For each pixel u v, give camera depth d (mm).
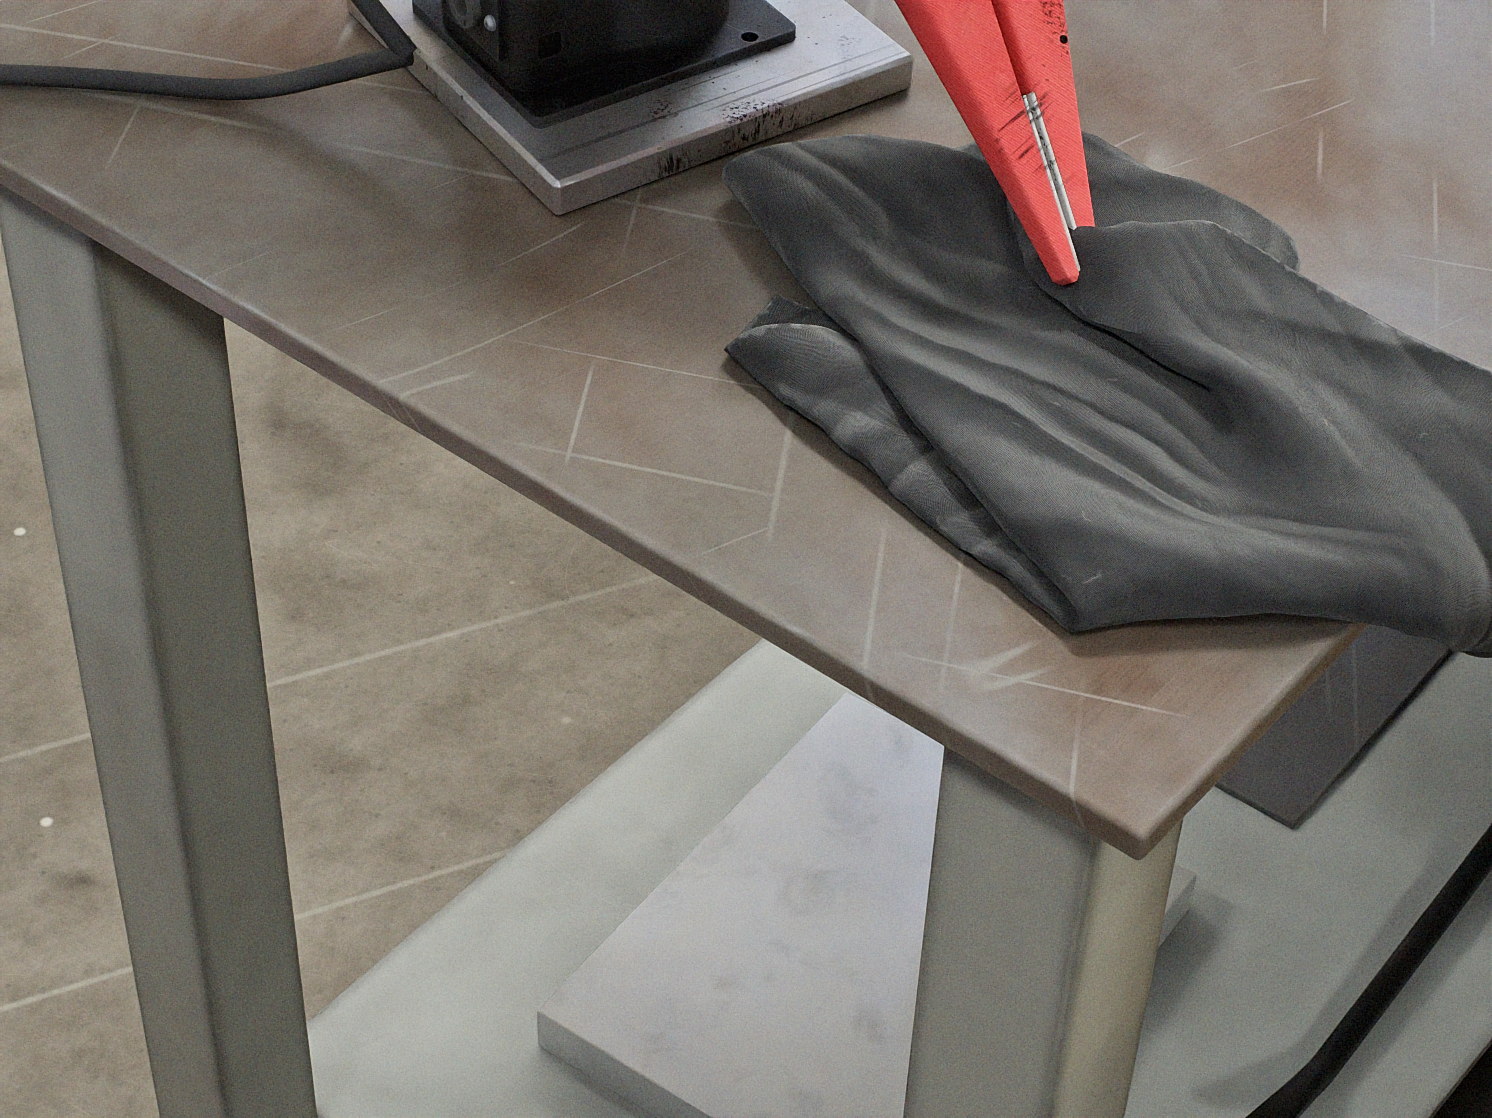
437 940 1370
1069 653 734
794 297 836
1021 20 800
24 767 1719
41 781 1712
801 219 842
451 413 795
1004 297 833
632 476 778
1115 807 697
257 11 936
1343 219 872
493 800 1711
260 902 1169
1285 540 753
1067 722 717
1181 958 1375
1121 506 745
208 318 975
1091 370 796
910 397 780
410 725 1753
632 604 1835
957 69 793
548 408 798
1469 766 1471
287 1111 1265
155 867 1137
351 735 1746
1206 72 927
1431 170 891
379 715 1758
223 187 867
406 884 1662
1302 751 1468
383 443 1939
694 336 822
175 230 851
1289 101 916
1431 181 887
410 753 1736
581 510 770
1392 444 795
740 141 884
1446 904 1384
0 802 1699
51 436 1001
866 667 729
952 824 780
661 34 887
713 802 1438
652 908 1355
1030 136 800
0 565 1844
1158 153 894
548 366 811
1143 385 794
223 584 1051
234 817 1126
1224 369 787
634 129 872
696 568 753
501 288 835
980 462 758
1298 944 1383
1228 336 805
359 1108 1299
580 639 1810
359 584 1841
